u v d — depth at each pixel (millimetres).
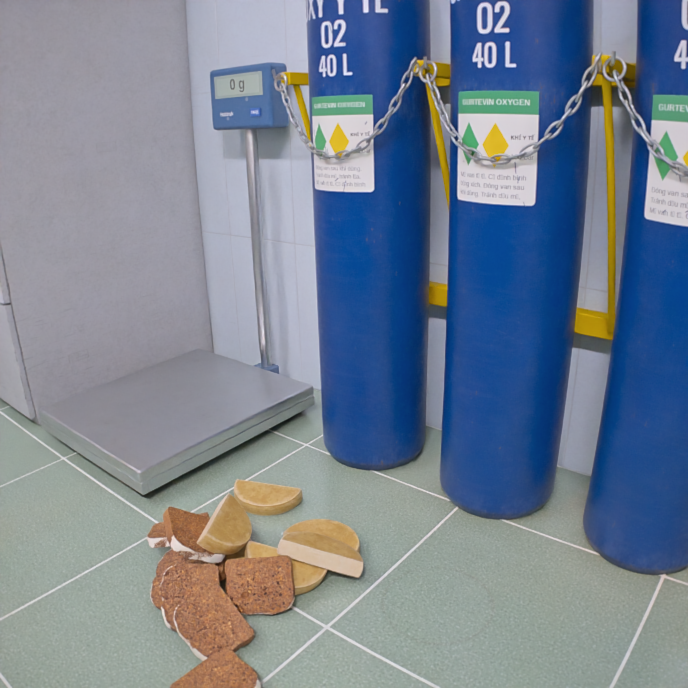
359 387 1218
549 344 985
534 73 827
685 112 702
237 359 1873
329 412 1290
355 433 1259
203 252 1823
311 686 778
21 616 882
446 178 1097
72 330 1531
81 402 1452
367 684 780
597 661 786
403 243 1122
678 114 710
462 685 770
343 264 1139
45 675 774
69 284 1498
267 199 1590
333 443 1307
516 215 906
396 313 1165
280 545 961
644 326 833
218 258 1787
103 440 1274
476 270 969
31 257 1400
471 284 984
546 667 787
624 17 930
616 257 1079
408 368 1220
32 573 982
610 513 951
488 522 1115
